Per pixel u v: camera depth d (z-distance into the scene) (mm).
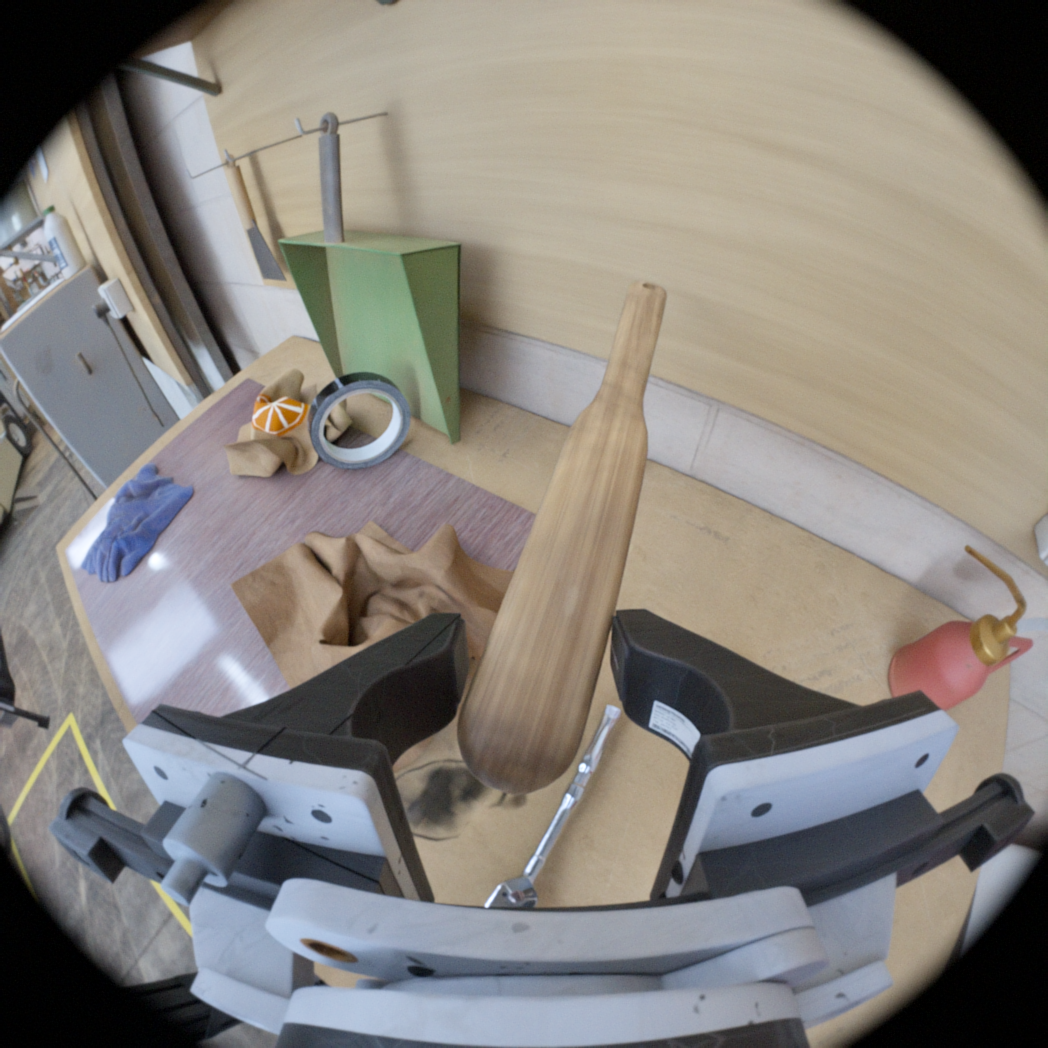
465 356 543
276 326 767
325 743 50
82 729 1067
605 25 169
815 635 348
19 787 844
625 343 191
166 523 463
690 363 353
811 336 269
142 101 398
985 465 227
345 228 445
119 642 366
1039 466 188
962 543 298
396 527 443
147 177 597
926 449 260
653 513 441
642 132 226
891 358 237
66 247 508
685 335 336
